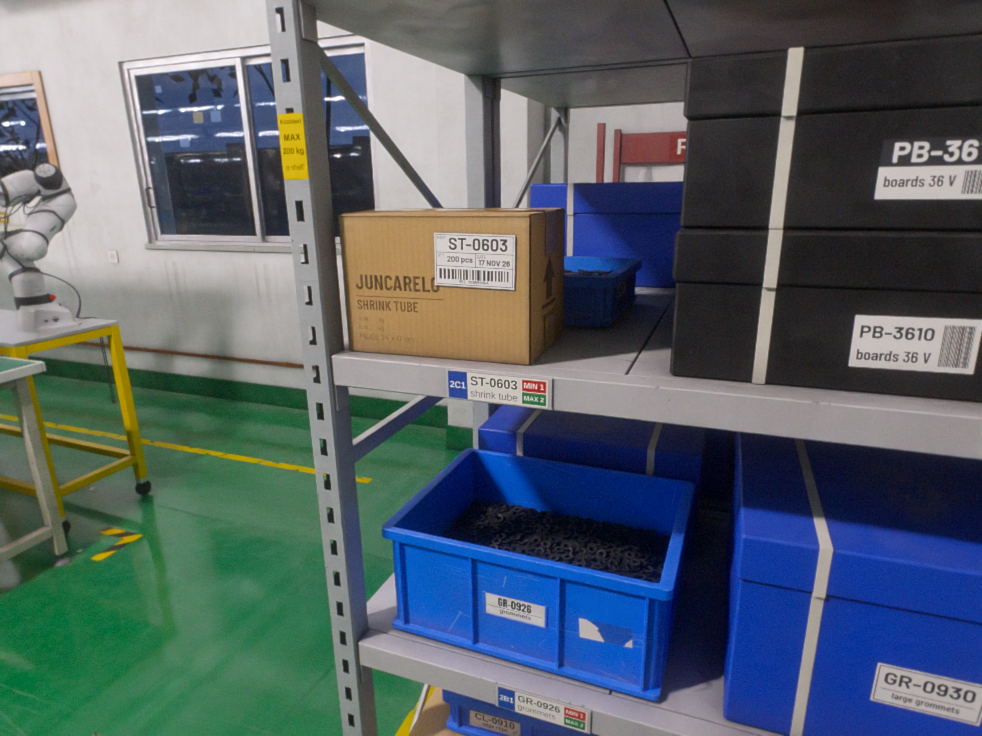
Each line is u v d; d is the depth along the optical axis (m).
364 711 0.949
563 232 0.821
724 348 0.644
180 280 4.188
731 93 0.576
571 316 0.905
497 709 0.970
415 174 0.976
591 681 0.816
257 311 4.021
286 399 4.122
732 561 0.873
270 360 4.095
